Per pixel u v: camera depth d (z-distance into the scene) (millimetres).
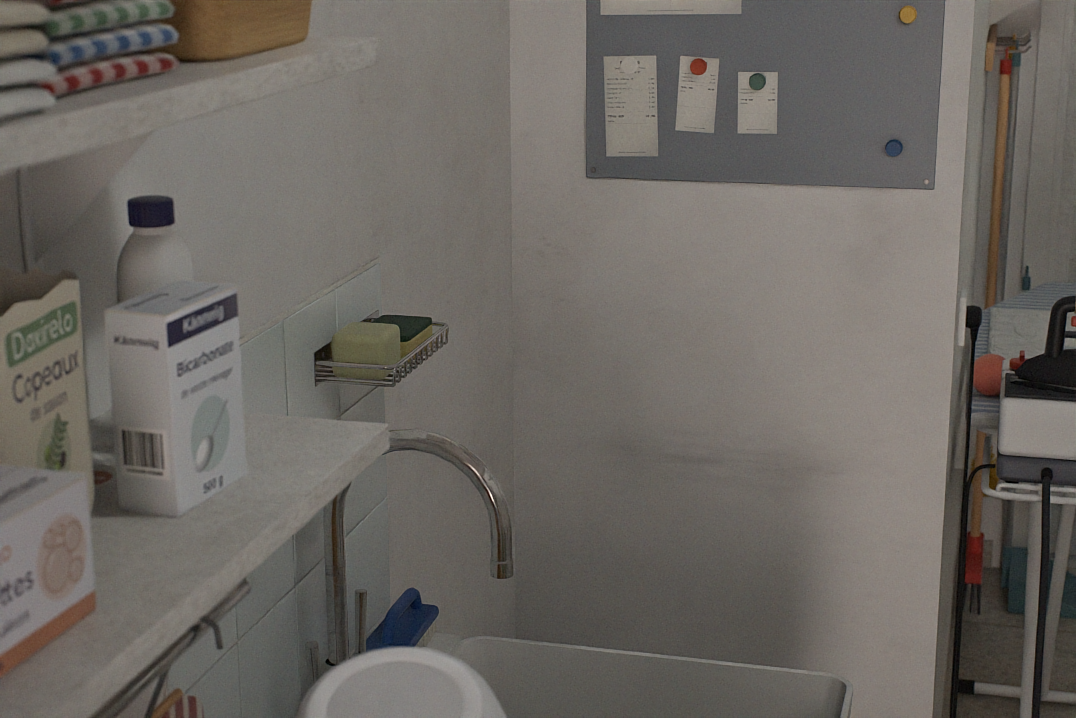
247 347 1775
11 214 1353
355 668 1183
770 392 2699
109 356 1241
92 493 1253
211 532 1229
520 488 2851
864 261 2609
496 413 2722
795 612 2781
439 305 2408
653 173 2652
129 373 1238
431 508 2431
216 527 1238
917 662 2749
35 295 1236
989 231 4467
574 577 2867
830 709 2102
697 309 2695
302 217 1915
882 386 2651
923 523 2689
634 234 2691
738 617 2809
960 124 2522
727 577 2796
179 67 1171
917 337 2618
